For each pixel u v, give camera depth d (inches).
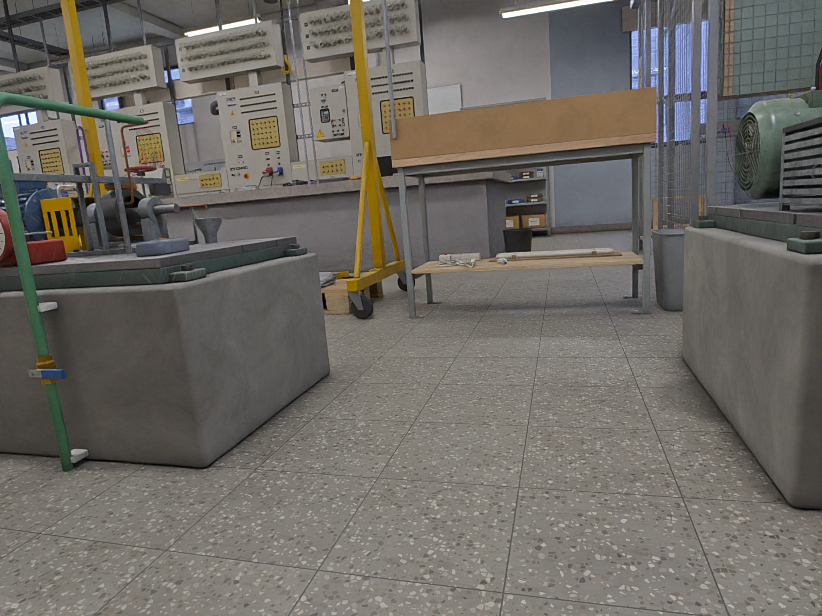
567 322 94.25
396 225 189.44
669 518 36.12
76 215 67.58
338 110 214.58
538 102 92.91
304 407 62.79
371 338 94.00
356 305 110.92
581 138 92.26
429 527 37.38
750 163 53.51
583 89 292.91
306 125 339.60
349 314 117.59
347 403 63.00
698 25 100.77
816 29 94.49
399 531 37.19
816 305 32.96
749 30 97.24
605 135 91.15
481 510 38.94
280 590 32.17
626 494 39.44
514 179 296.65
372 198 122.44
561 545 34.28
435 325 100.16
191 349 47.14
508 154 96.03
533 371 69.20
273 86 219.79
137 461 50.82
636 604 28.81
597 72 289.33
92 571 35.25
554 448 47.62
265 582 32.98
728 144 279.73
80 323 49.16
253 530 38.66
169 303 45.99
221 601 31.59
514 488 41.56
